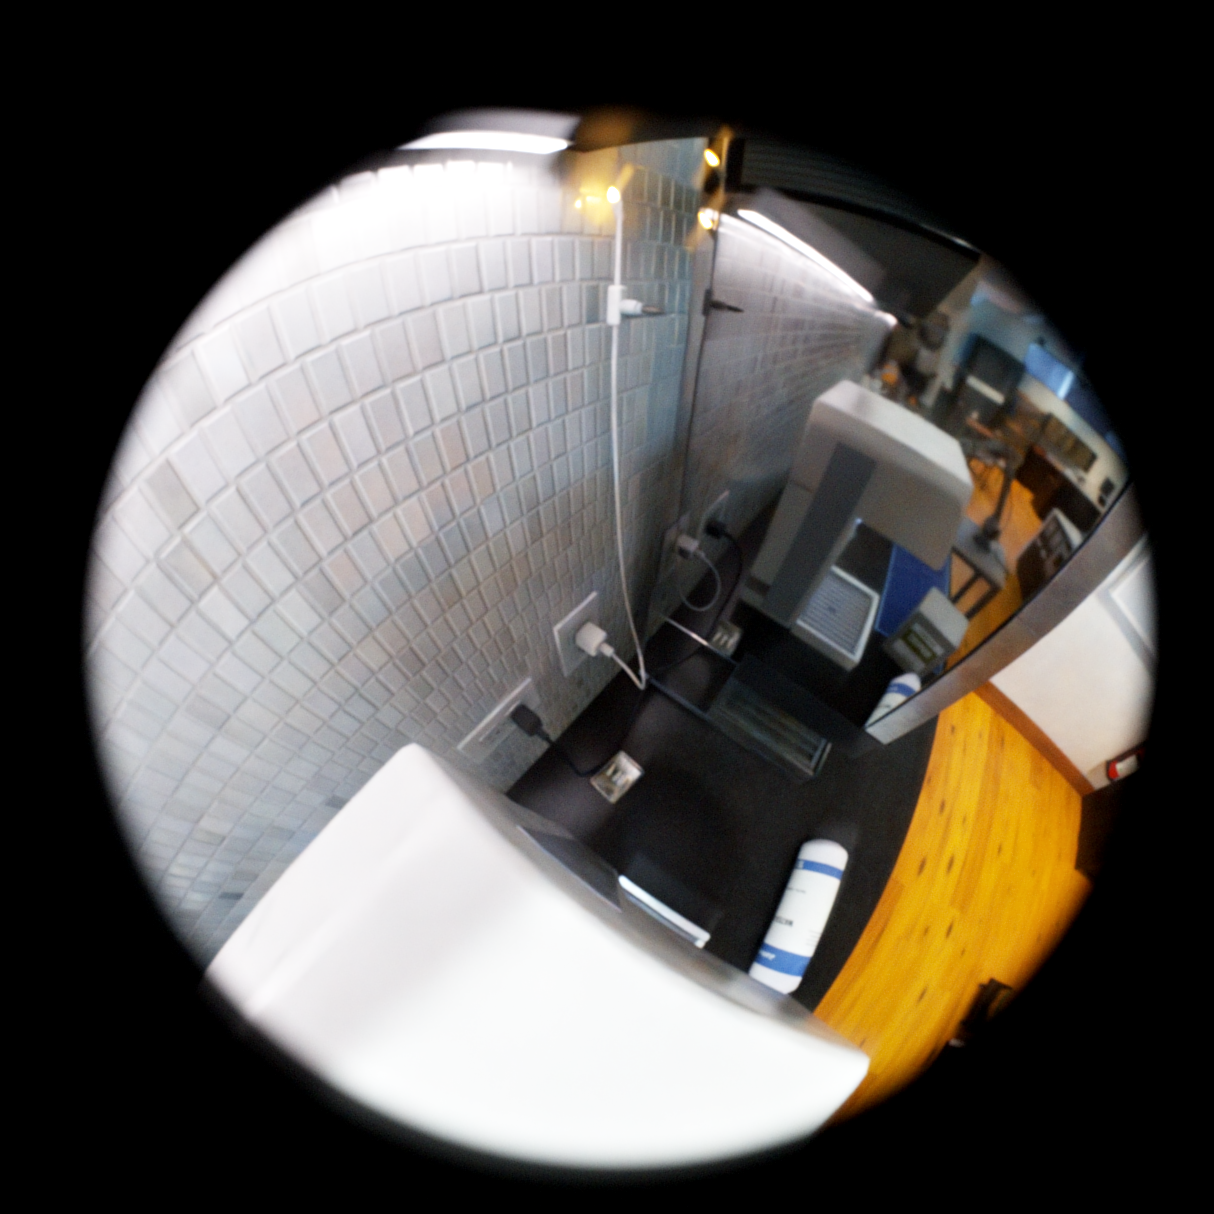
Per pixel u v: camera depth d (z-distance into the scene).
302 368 0.085
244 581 0.112
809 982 0.366
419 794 0.120
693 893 0.471
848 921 0.420
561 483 0.271
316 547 0.140
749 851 0.506
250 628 0.124
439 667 0.273
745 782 0.572
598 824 0.533
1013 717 1.415
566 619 0.398
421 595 0.220
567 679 0.507
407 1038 0.063
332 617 0.168
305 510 0.125
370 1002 0.069
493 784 0.497
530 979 0.086
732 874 0.486
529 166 0.074
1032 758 1.310
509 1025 0.074
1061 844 0.934
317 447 0.113
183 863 0.097
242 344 0.057
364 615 0.188
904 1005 0.718
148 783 0.076
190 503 0.072
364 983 0.074
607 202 0.117
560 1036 0.073
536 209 0.100
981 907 0.902
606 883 0.206
